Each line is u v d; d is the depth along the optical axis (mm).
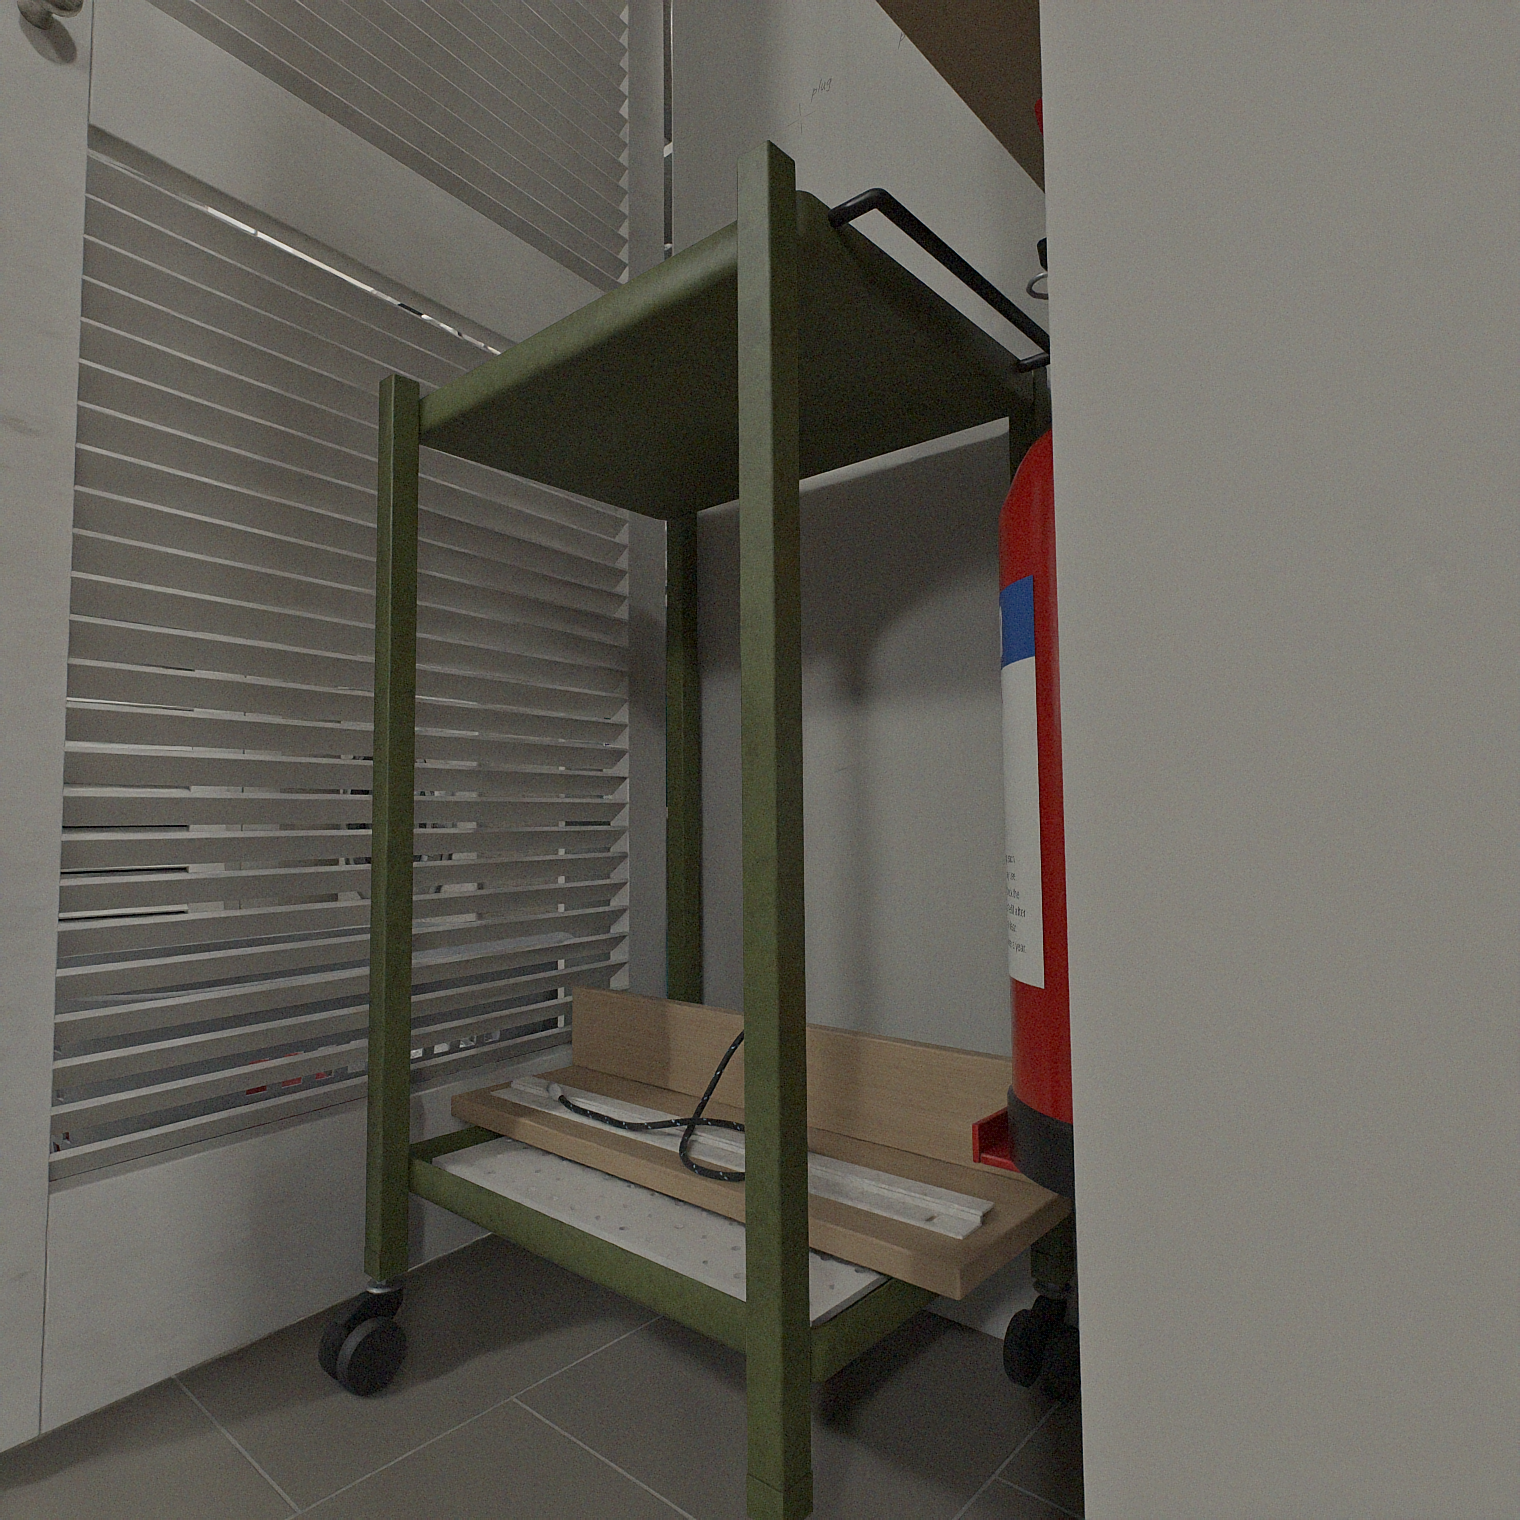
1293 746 146
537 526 1045
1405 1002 135
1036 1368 705
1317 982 143
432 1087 898
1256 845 149
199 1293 719
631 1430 657
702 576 1034
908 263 875
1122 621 164
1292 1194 144
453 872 936
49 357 666
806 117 964
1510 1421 126
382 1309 724
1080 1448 634
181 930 730
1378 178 142
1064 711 170
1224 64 157
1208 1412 150
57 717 661
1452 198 136
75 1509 586
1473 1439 128
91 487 705
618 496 931
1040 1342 687
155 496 737
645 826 1154
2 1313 621
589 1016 926
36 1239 638
